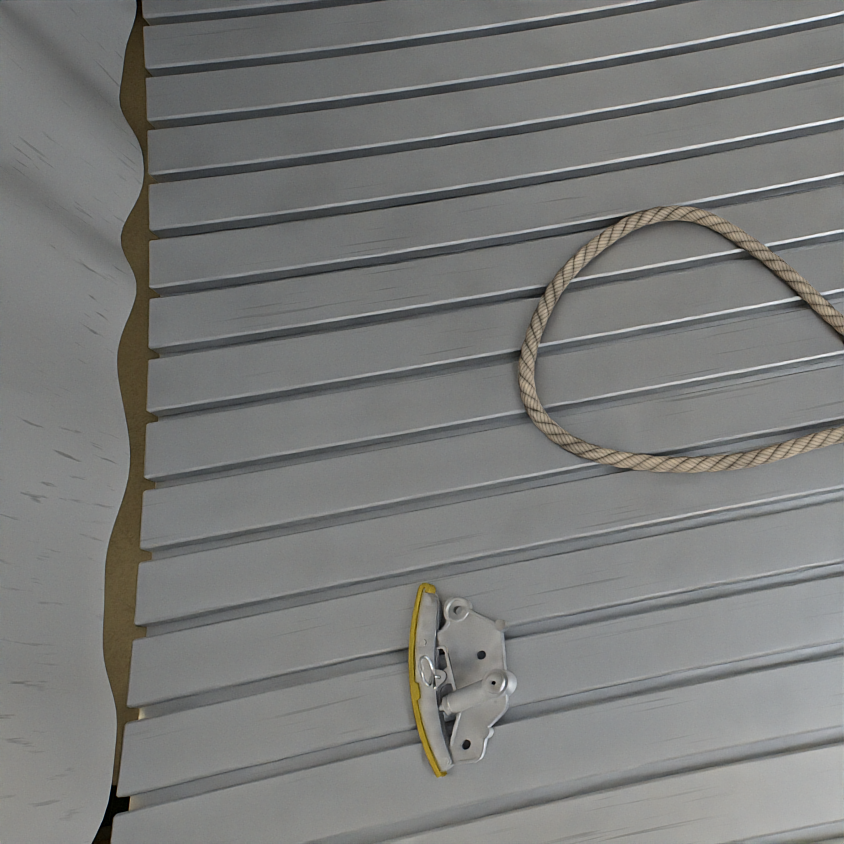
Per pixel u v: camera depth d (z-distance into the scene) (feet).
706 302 2.029
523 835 1.657
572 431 1.932
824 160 2.148
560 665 1.758
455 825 1.672
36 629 1.679
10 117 1.883
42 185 1.946
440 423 1.954
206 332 2.057
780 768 1.673
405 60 2.307
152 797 1.757
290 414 1.977
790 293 2.027
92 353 1.969
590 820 1.659
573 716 1.723
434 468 1.917
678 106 2.266
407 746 1.722
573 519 1.861
